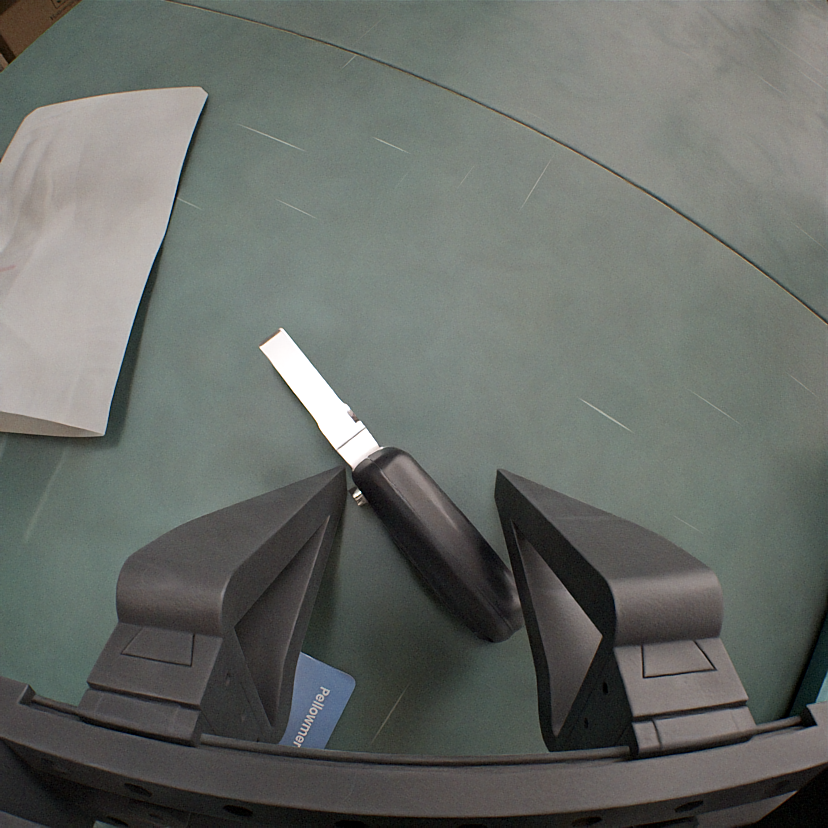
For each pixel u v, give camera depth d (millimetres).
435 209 174
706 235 180
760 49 217
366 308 164
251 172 174
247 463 152
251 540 86
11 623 136
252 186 173
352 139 179
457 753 137
